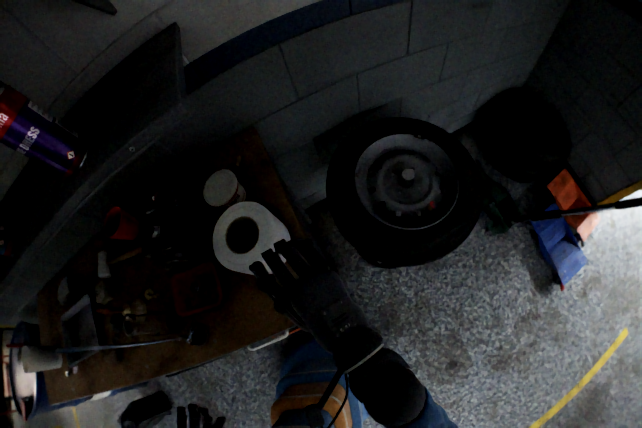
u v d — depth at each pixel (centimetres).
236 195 58.2
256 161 66.7
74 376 52.6
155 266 61.4
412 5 54.2
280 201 60.9
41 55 22.6
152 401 113.0
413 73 82.3
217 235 48.9
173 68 25.8
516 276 116.7
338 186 75.8
